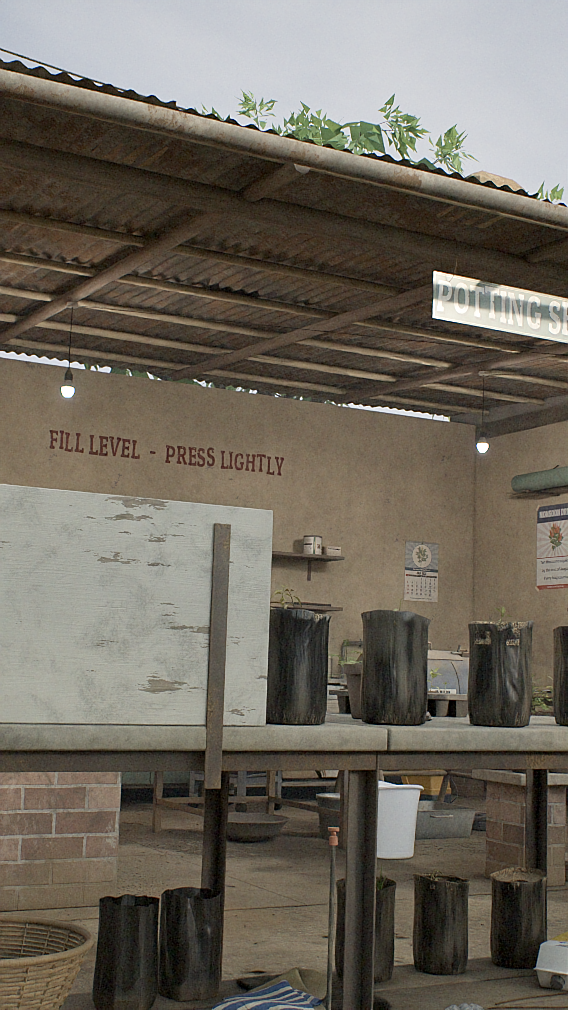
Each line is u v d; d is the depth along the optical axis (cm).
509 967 295.0
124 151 478.6
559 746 242.8
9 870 444.8
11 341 829.4
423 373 882.4
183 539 211.3
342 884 285.7
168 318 734.1
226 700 212.2
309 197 523.0
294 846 631.5
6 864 444.5
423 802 724.4
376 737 224.4
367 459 968.8
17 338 833.1
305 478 942.4
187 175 501.8
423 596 980.4
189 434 902.2
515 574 957.9
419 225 549.0
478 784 919.9
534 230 544.0
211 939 257.9
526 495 936.0
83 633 201.8
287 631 225.7
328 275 627.0
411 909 477.4
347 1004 224.2
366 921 225.9
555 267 563.3
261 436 928.7
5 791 446.7
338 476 955.6
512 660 246.1
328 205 528.0
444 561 992.8
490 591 982.8
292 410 942.6
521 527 956.6
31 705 196.9
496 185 517.4
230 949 399.2
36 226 579.7
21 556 198.4
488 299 549.6
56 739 197.8
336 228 512.6
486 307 548.7
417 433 992.2
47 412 855.5
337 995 259.1
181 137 445.7
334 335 777.1
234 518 216.0
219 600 212.7
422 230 558.4
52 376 859.4
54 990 220.1
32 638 198.0
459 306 542.1
